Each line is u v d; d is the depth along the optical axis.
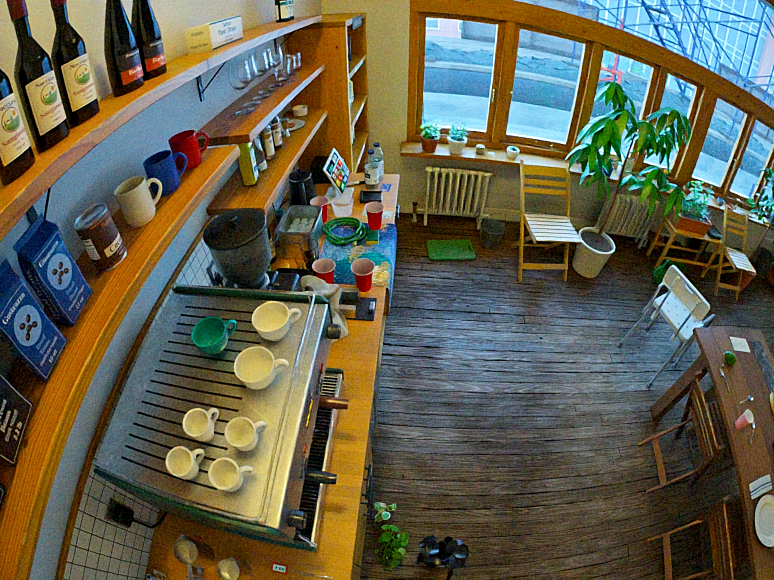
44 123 0.363
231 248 0.896
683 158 2.611
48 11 0.333
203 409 0.727
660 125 1.810
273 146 1.459
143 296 0.925
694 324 1.925
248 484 0.621
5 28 0.257
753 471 0.960
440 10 2.141
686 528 1.419
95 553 0.560
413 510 1.757
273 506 0.598
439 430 2.083
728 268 3.122
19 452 0.330
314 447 1.004
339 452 1.097
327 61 1.775
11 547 0.222
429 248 3.142
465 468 1.915
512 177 3.150
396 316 2.676
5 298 0.337
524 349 2.466
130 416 0.696
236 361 0.745
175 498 0.584
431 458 1.965
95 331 0.506
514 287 2.872
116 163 0.733
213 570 0.796
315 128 1.745
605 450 1.910
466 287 2.871
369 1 2.138
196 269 1.211
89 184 0.648
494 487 1.826
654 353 2.385
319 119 1.811
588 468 1.845
